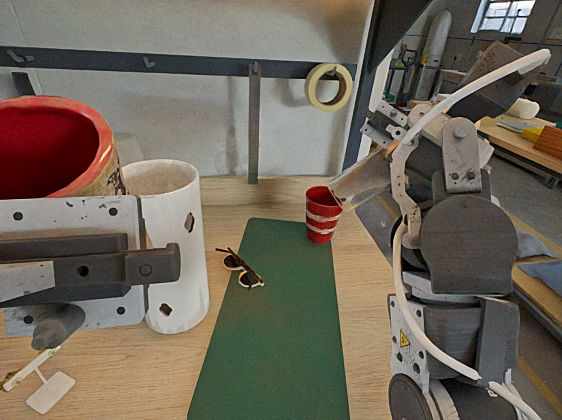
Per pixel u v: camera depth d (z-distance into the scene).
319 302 0.601
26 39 0.654
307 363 0.490
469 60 5.062
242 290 0.616
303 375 0.473
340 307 0.599
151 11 0.659
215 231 0.791
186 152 0.841
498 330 0.211
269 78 0.767
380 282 0.665
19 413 0.409
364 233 0.823
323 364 0.490
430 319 0.212
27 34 0.650
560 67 3.676
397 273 0.232
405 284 1.884
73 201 0.099
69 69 0.695
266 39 0.719
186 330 0.531
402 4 0.587
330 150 0.900
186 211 0.417
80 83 0.714
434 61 5.543
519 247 1.883
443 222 0.213
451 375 0.217
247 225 0.816
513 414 0.217
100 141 0.161
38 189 0.210
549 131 1.499
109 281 0.093
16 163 0.187
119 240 0.095
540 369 1.445
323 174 0.941
